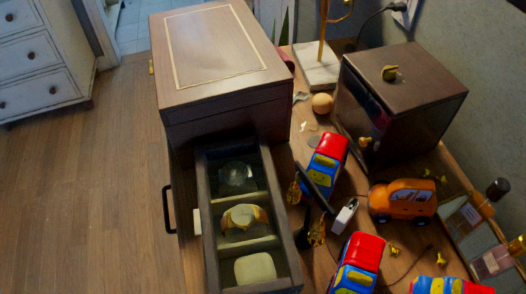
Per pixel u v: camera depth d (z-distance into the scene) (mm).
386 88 404
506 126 407
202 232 351
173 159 522
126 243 1293
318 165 416
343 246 389
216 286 311
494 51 397
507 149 413
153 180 1502
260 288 310
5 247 1249
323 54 668
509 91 388
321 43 614
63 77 1573
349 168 503
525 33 337
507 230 432
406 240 421
